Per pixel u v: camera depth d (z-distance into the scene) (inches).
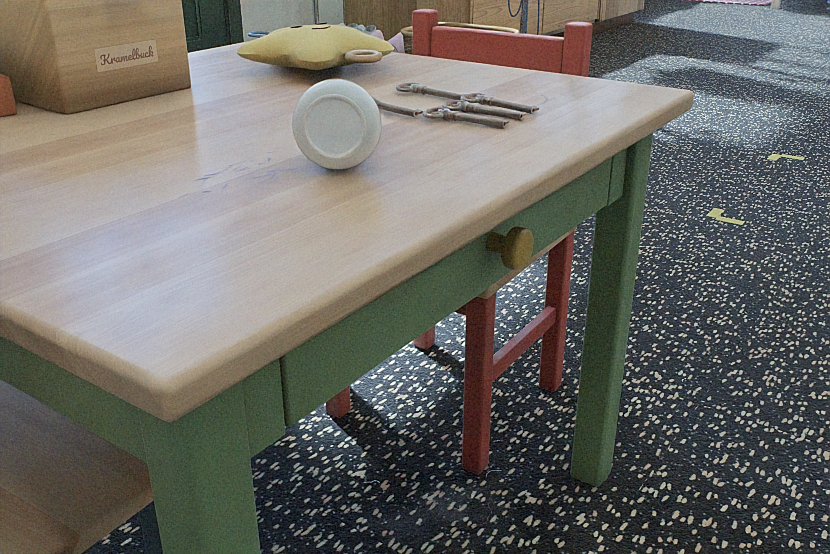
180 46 33.63
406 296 22.43
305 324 16.48
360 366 21.43
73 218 20.89
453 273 24.27
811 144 95.94
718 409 47.25
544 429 45.54
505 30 116.47
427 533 38.22
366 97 23.30
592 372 38.69
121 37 31.41
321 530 38.42
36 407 28.38
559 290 45.97
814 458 43.16
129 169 24.54
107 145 26.86
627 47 154.77
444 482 41.50
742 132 100.74
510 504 40.00
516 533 38.20
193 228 20.25
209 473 16.94
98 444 26.48
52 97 30.61
